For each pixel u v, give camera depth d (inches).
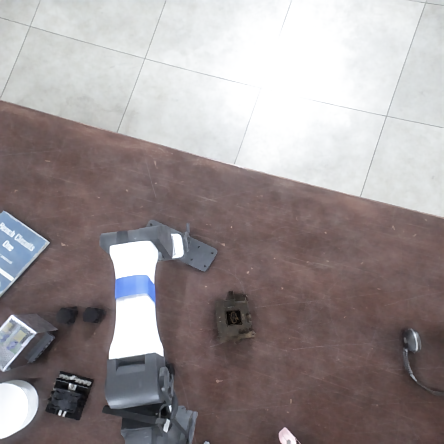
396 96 83.80
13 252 46.26
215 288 44.53
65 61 90.32
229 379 42.76
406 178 80.67
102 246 27.15
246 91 86.32
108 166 47.96
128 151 48.13
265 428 41.73
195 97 86.89
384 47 85.83
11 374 44.43
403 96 83.69
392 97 83.82
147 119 86.74
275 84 86.14
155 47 89.53
